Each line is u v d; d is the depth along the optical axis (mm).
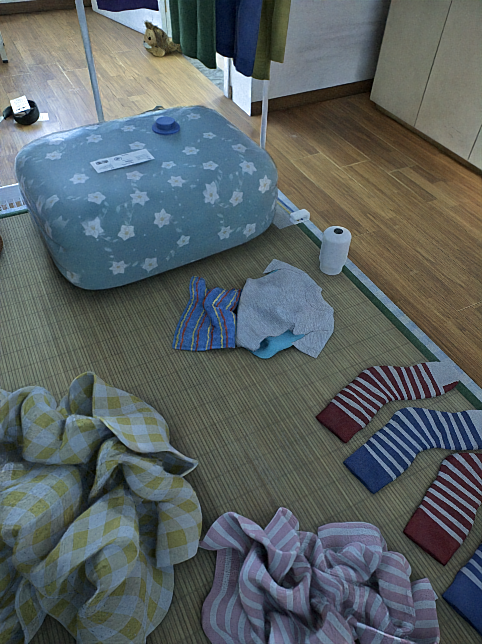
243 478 826
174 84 3191
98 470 713
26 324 1051
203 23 1492
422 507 792
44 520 661
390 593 672
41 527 658
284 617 659
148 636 671
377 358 1012
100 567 618
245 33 1482
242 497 804
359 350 1026
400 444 869
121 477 787
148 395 935
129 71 3313
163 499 729
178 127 1191
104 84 3157
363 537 725
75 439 744
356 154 2629
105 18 4032
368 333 1059
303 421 905
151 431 781
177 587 712
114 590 629
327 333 1043
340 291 1147
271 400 935
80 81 3176
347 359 1008
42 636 669
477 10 2202
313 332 1037
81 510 738
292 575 704
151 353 1006
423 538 758
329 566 714
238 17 1467
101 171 1047
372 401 930
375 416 917
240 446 867
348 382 968
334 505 799
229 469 837
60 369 972
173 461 831
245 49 1520
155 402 925
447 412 918
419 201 2335
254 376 972
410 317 1809
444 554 745
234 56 1619
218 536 722
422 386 956
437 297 1886
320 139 2735
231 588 707
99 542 646
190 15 1563
